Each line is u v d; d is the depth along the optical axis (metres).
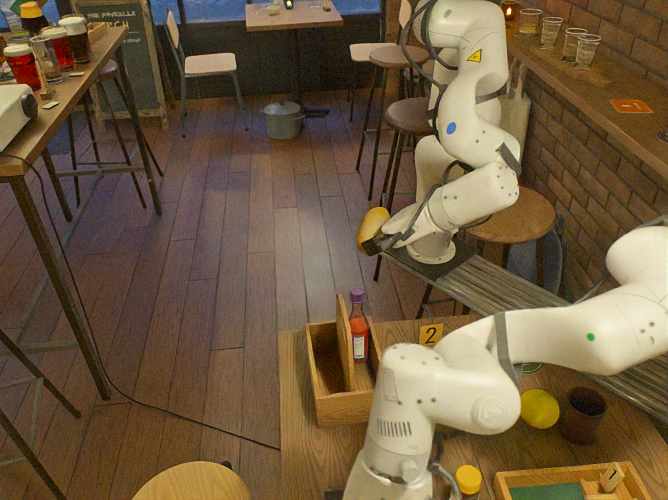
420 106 2.290
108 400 2.037
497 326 0.661
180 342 2.273
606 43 1.951
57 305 2.482
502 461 0.973
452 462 0.975
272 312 2.405
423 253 1.387
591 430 0.966
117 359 2.205
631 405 1.063
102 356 2.221
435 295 2.468
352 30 4.335
